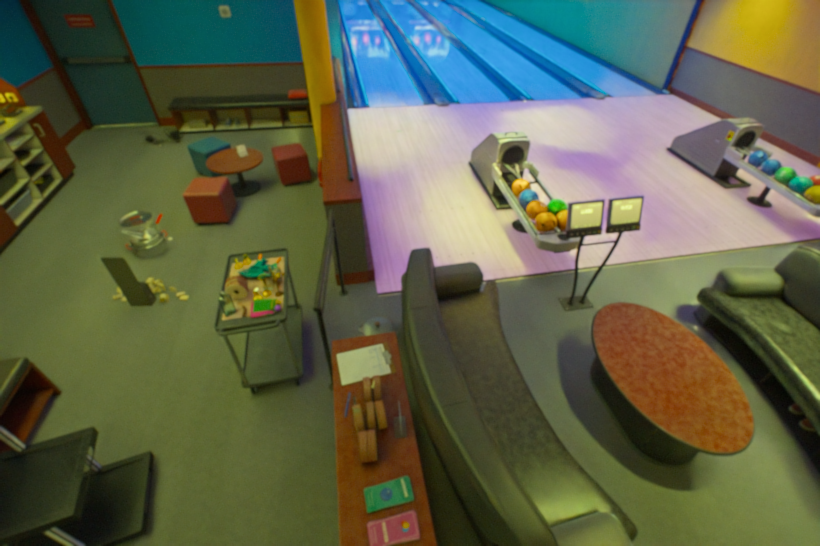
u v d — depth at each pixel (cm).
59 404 293.6
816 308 311.4
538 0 1393.1
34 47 565.8
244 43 624.3
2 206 461.2
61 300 370.9
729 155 550.7
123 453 268.6
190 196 438.0
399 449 199.6
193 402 298.0
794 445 286.7
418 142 655.0
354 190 347.9
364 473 190.5
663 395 253.5
